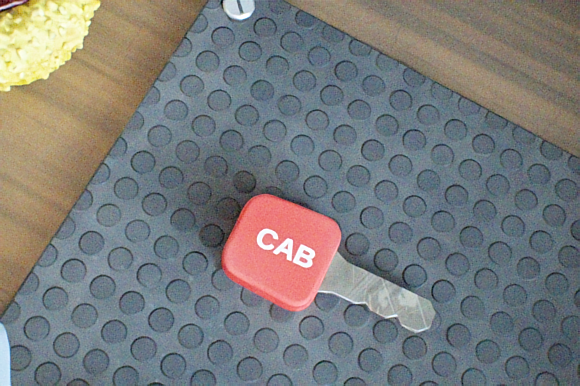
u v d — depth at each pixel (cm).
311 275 26.2
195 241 26.9
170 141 27.6
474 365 26.6
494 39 29.8
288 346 26.3
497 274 27.4
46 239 26.9
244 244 26.2
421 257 27.3
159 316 26.2
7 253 26.7
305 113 28.2
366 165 27.9
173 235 26.8
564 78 29.6
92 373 25.7
